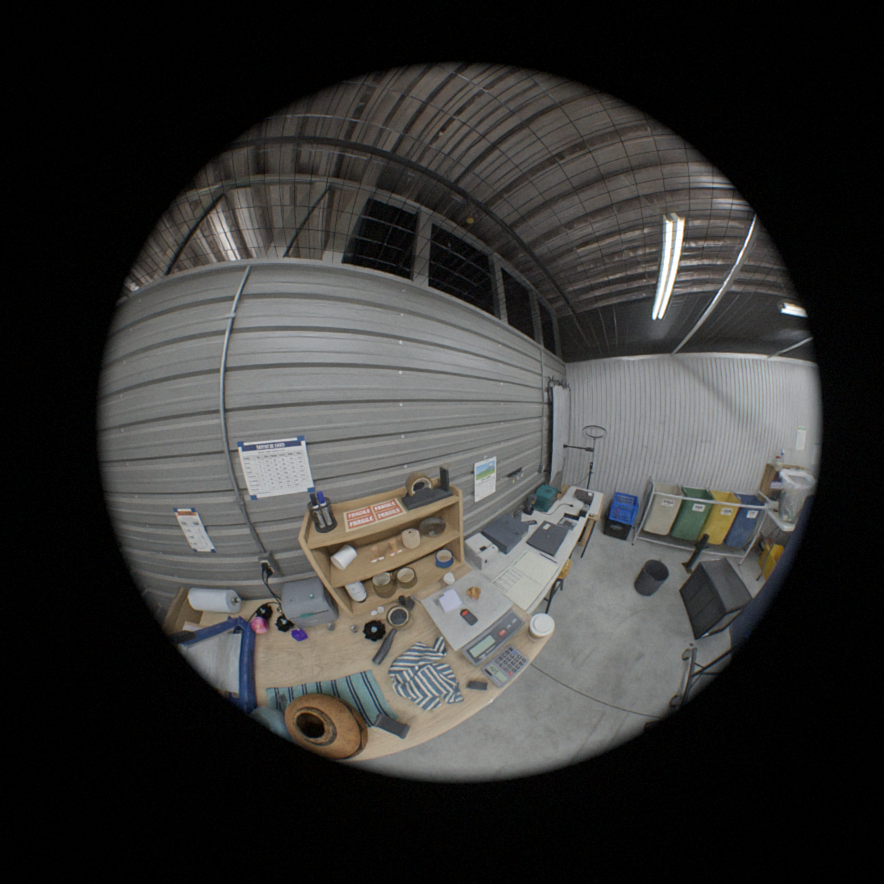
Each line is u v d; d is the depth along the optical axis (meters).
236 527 0.241
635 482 1.457
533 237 0.902
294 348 0.403
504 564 0.811
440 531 0.671
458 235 0.901
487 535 1.021
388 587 0.475
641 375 1.352
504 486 1.245
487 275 1.474
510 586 0.637
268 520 0.338
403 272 1.337
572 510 1.250
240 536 0.237
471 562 0.851
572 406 2.190
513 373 1.232
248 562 0.227
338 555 0.406
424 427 0.778
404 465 0.740
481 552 0.815
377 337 0.619
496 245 1.016
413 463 0.769
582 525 1.023
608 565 1.010
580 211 0.494
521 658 0.203
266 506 0.342
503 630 0.315
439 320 0.794
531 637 0.270
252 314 0.264
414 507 0.561
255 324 0.284
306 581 0.340
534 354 1.472
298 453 0.440
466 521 0.999
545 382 1.644
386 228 0.752
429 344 0.778
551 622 0.279
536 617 0.314
